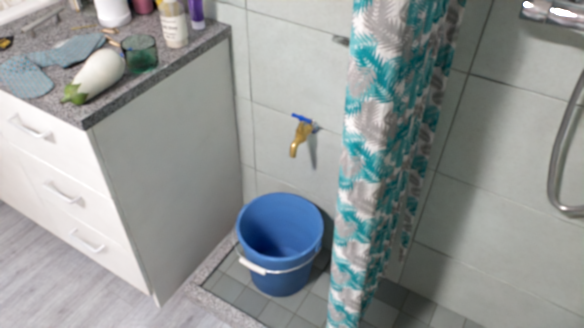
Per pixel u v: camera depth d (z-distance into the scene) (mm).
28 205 1590
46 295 1570
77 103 954
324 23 1095
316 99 1257
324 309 1491
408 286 1543
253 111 1432
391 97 631
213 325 1496
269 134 1457
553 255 1141
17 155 1321
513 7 850
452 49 941
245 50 1291
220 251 1632
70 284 1603
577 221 1047
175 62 1117
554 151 901
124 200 1167
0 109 1169
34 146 1198
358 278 923
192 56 1165
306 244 1585
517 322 1359
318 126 1314
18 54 1126
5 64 1048
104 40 1165
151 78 1065
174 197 1361
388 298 1523
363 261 884
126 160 1118
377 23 554
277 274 1392
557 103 912
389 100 634
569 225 1065
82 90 946
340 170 754
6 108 1142
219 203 1624
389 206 1073
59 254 1697
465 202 1191
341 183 765
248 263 1341
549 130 954
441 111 1066
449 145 1111
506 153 1040
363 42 574
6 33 1207
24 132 1176
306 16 1110
